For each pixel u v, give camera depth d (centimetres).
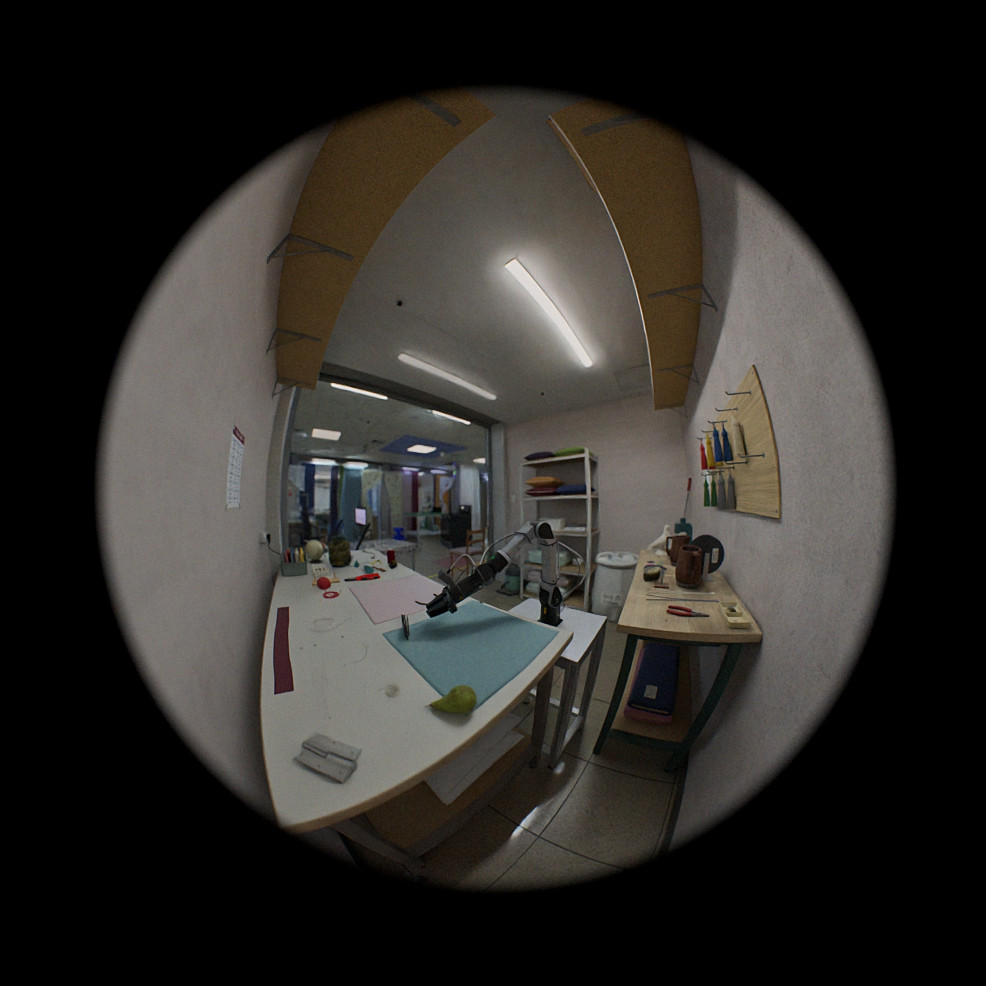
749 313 22.6
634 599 71.0
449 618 67.9
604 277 78.0
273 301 38.3
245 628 37.3
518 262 75.2
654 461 200.9
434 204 41.1
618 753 47.5
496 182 33.0
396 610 70.1
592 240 56.8
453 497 920.6
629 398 217.7
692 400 114.4
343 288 50.9
